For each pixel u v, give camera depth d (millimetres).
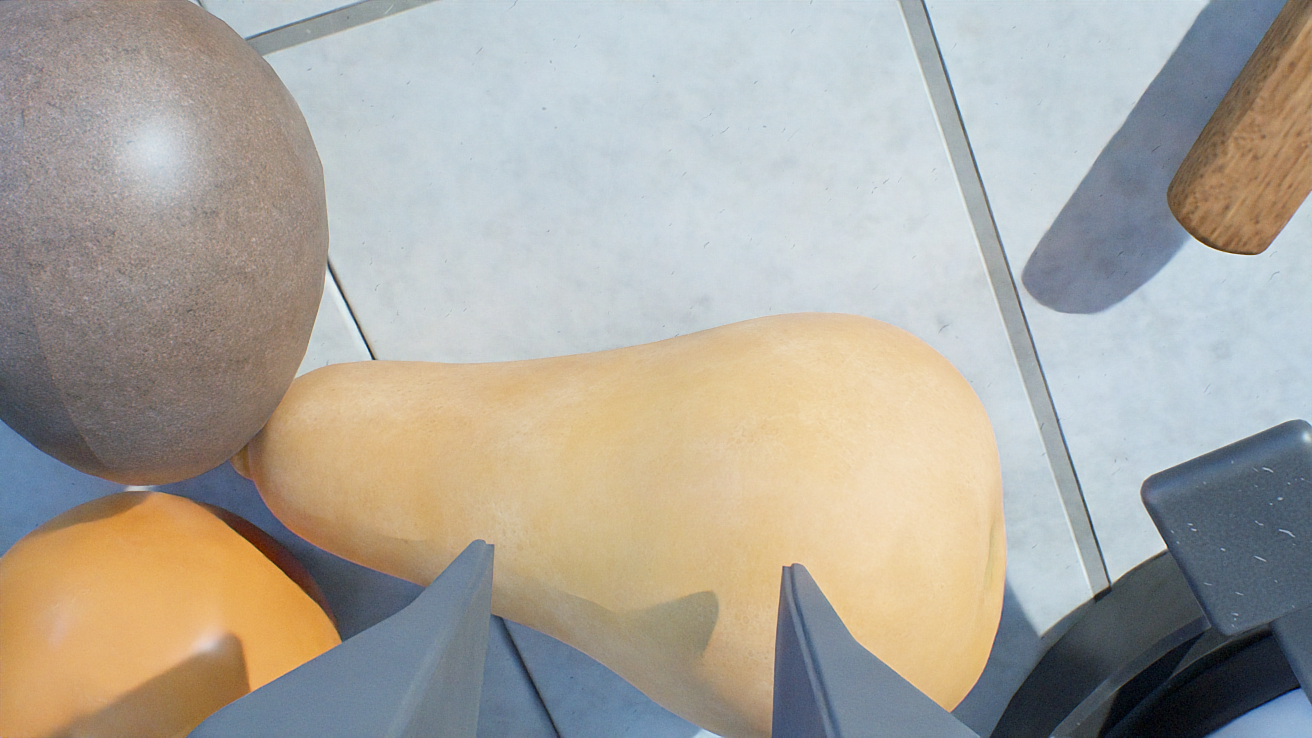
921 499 293
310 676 228
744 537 291
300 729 214
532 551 312
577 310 346
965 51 319
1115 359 343
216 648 334
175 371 293
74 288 282
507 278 344
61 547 341
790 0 317
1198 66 317
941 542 294
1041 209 331
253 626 339
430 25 324
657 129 329
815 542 289
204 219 285
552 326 348
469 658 259
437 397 326
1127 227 331
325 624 353
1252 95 302
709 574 294
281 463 333
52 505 374
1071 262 335
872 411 296
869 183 331
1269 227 310
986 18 316
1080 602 367
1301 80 299
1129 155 325
